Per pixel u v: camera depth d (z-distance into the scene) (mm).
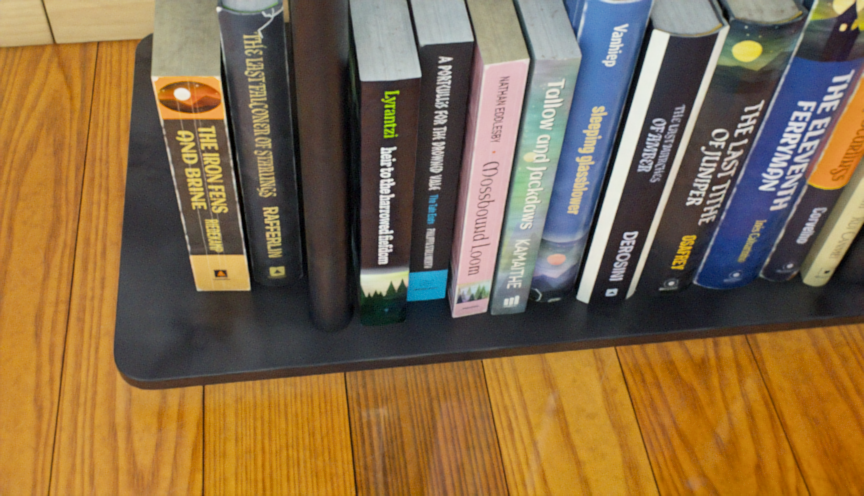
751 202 550
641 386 600
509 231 535
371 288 560
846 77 481
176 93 478
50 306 627
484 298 586
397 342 582
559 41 451
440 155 505
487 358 588
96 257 653
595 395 596
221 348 576
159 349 575
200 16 498
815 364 613
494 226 534
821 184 548
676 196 540
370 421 581
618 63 458
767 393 599
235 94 487
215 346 577
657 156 502
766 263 608
